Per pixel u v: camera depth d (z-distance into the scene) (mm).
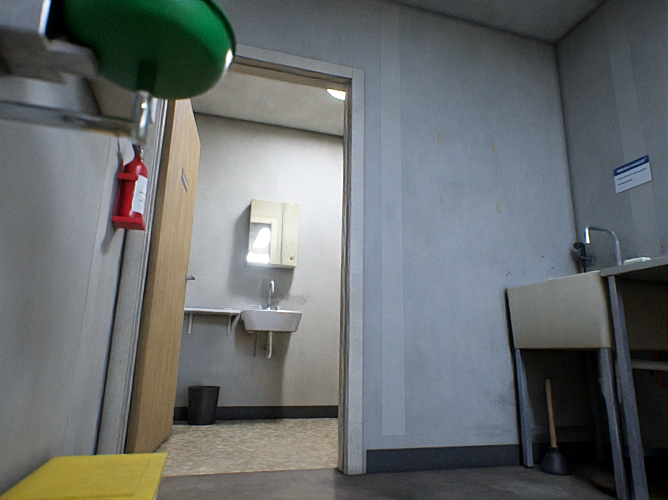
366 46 2496
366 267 2199
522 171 2620
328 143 4203
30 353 966
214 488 1709
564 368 2401
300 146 4112
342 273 2219
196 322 3512
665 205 2125
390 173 2357
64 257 1135
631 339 1801
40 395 1051
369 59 2482
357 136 2335
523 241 2510
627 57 2397
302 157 4093
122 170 1716
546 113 2779
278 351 3645
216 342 3522
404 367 2140
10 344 862
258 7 2350
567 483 1895
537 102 2778
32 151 883
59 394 1195
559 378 2378
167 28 689
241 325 3606
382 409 2063
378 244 2245
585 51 2683
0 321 811
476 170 2525
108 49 734
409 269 2264
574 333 1914
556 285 2025
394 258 2253
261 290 3715
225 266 3673
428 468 2061
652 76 2247
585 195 2589
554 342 2020
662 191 2145
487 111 2645
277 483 1794
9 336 854
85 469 1040
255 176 3921
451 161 2489
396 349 2148
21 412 946
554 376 2372
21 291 891
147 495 873
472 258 2387
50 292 1056
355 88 2397
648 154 2231
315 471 1989
